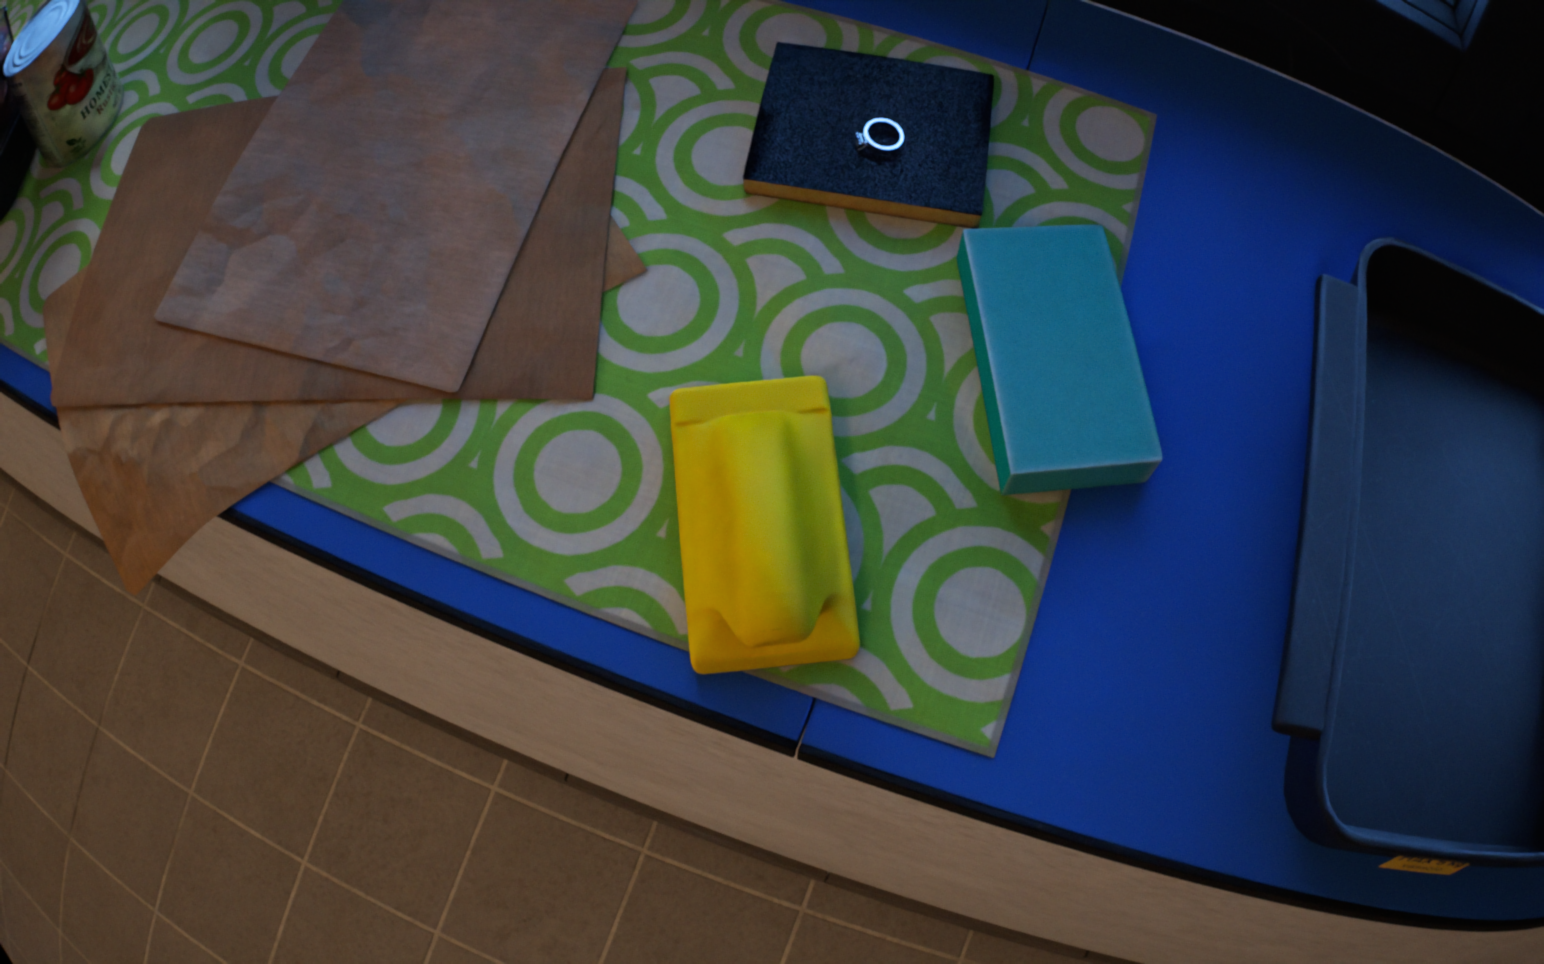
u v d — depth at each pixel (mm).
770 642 417
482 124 565
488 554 472
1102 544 480
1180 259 543
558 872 1293
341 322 515
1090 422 476
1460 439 500
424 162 555
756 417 476
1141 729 446
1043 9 615
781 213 547
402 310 518
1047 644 461
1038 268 508
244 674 1379
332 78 584
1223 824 429
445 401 502
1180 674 456
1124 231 548
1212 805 432
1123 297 532
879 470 492
